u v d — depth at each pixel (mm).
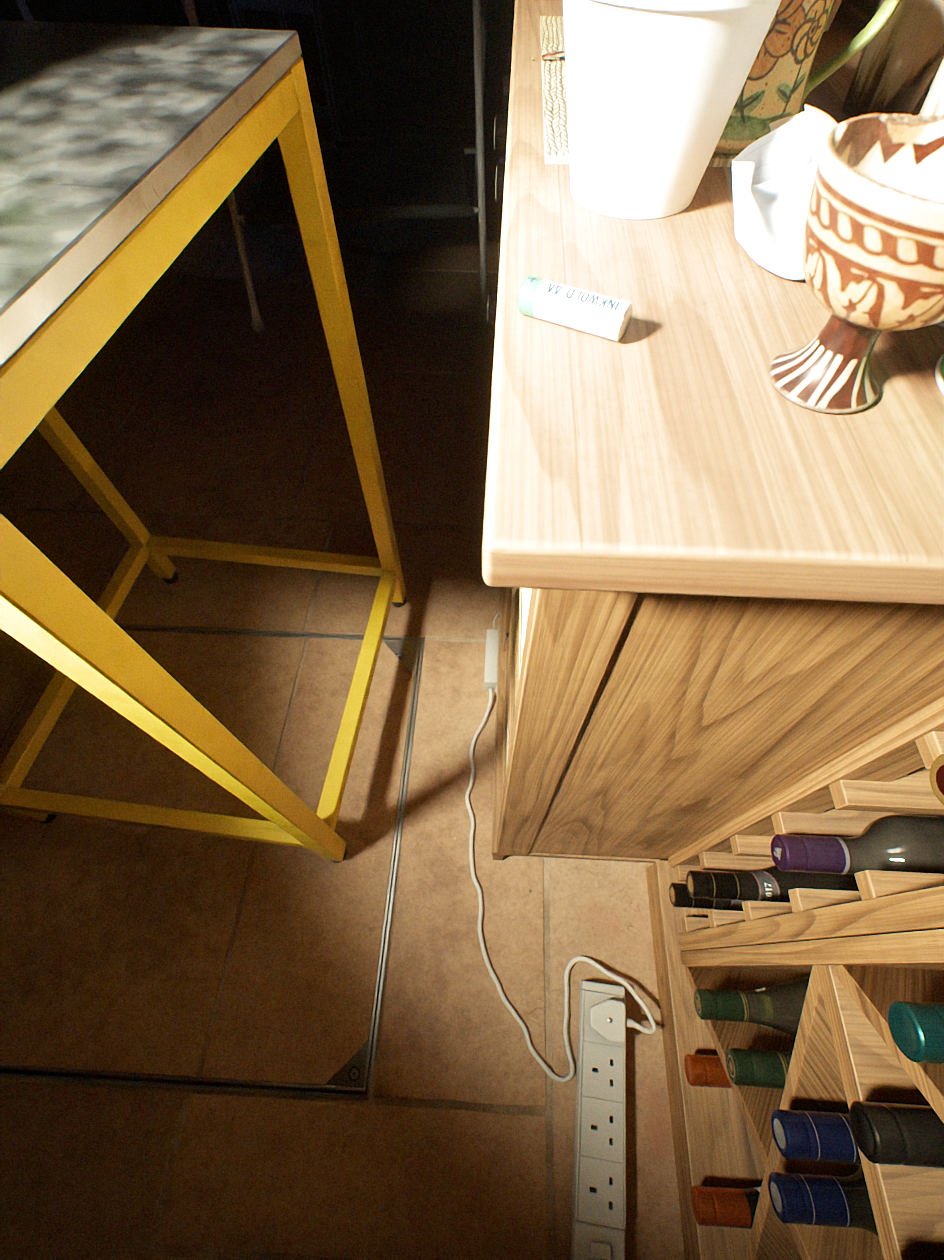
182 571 1255
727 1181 663
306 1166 733
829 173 162
